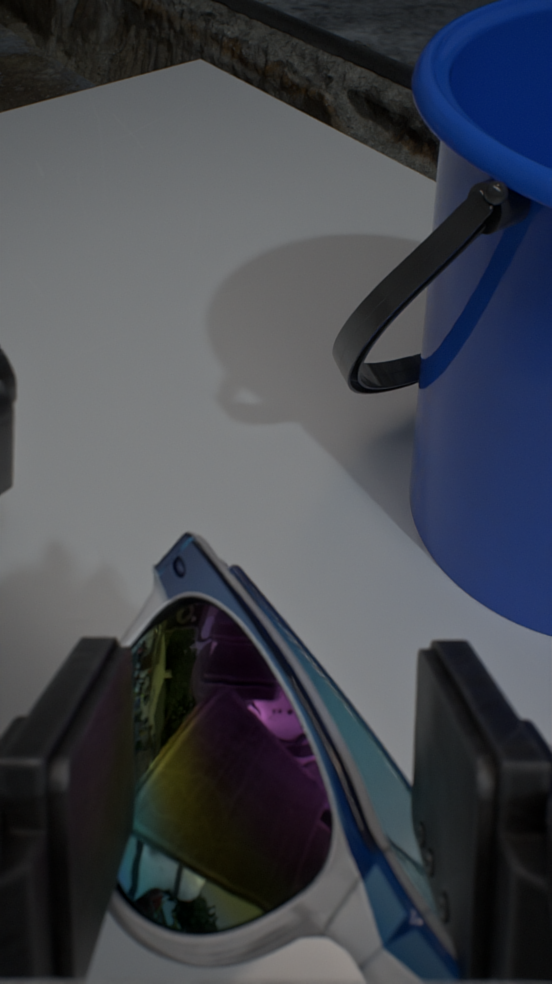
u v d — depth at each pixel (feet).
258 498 1.747
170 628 0.444
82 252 2.438
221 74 3.412
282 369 2.052
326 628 1.520
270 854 0.354
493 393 1.209
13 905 0.252
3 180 2.757
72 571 1.612
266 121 3.085
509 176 0.925
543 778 0.270
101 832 0.329
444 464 1.432
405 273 1.080
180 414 1.935
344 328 1.253
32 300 2.264
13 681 1.444
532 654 1.481
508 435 1.231
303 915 0.335
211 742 0.390
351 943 0.322
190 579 0.444
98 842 0.323
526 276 1.040
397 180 2.754
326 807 0.349
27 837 0.269
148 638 0.453
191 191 2.702
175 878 0.378
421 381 1.477
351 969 1.133
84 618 1.536
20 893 0.253
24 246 2.462
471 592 1.558
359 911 0.324
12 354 2.095
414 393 1.987
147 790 0.404
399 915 0.314
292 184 2.735
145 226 2.544
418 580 1.596
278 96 12.711
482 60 1.302
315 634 1.511
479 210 0.949
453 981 0.300
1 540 1.668
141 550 1.649
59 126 3.056
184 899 0.372
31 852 0.261
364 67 11.532
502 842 0.269
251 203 2.645
